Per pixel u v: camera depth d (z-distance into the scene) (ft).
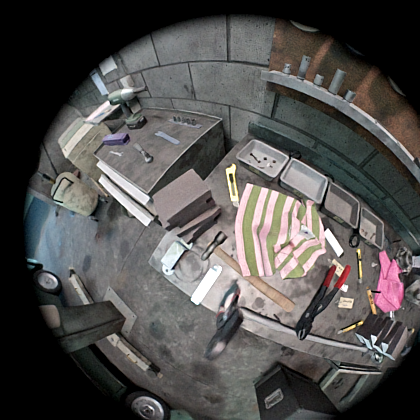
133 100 1.818
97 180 3.895
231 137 2.102
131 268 3.974
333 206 1.448
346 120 0.876
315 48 0.421
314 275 1.245
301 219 1.303
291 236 1.175
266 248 1.159
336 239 1.350
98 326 2.124
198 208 0.899
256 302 1.177
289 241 1.280
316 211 1.428
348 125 0.906
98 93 1.763
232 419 2.227
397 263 1.210
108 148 1.661
